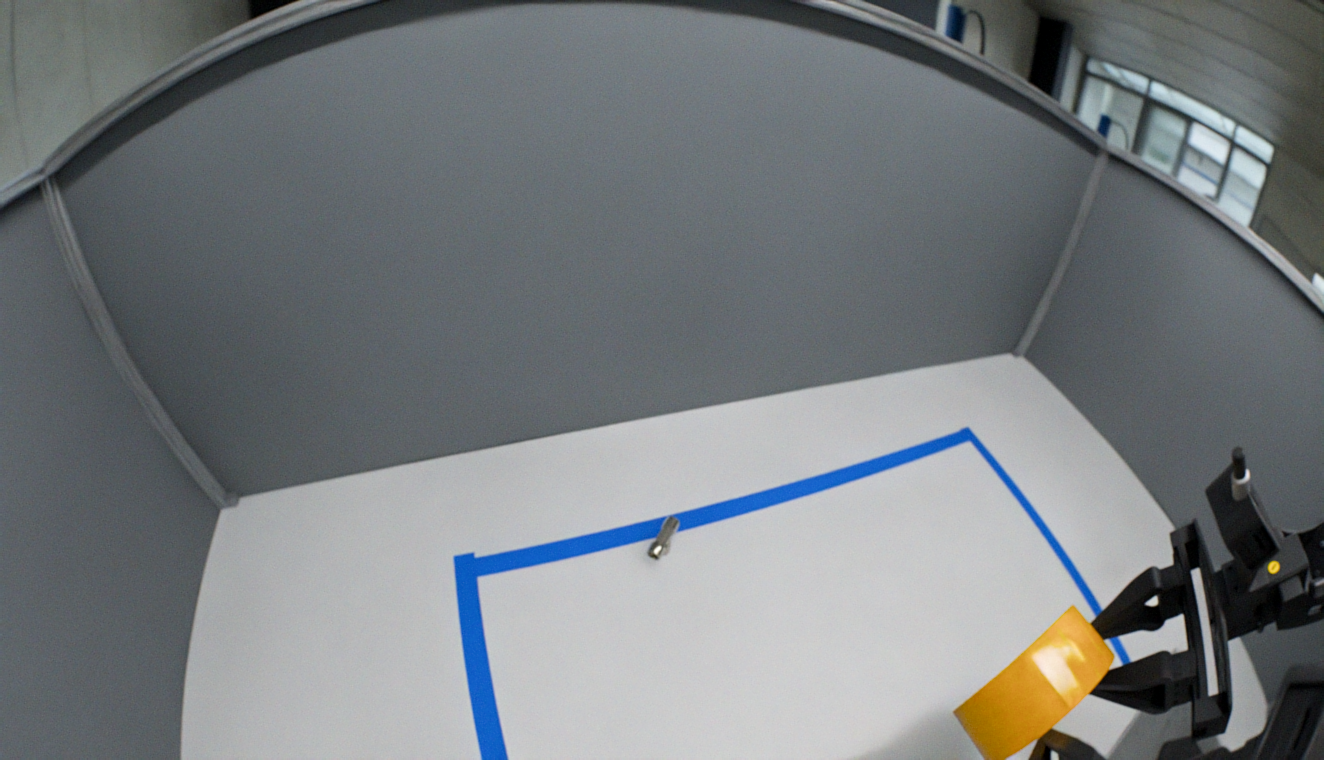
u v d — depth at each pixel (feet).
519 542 1.640
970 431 2.185
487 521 1.696
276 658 1.156
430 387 1.655
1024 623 1.372
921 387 2.441
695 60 1.100
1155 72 5.362
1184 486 1.560
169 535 1.141
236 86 0.653
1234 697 0.725
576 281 1.555
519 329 1.616
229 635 1.160
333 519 1.627
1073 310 2.295
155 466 1.123
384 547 1.565
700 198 1.460
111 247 0.688
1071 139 1.550
